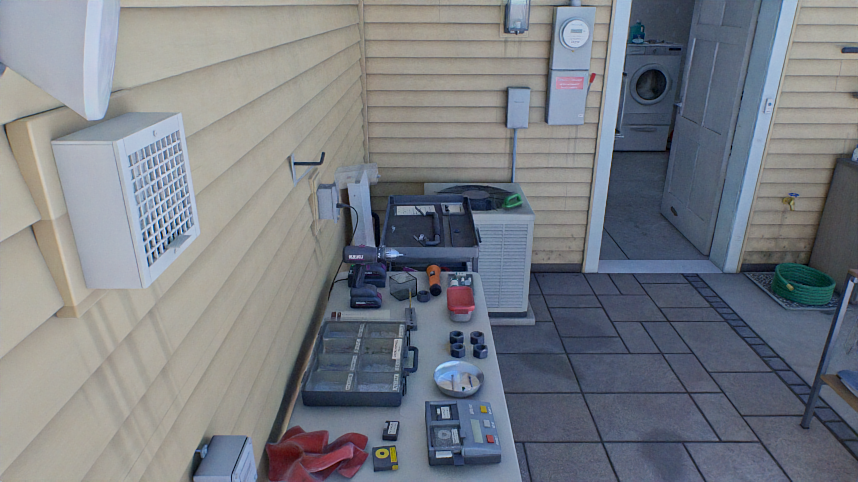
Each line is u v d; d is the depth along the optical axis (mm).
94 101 356
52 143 592
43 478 611
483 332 2013
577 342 3319
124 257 641
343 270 2827
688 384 2957
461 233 2720
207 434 1083
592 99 3730
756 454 2498
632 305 3731
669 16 7853
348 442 1419
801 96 3737
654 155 7447
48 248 609
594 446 2539
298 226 1851
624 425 2667
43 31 330
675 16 7853
